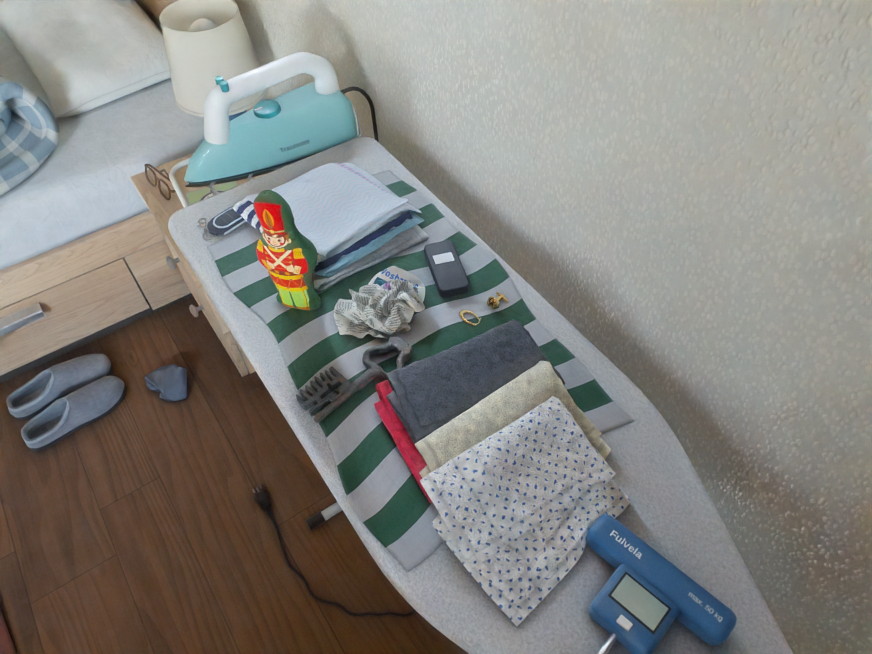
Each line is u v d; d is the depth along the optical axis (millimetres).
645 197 676
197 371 1825
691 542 621
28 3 1869
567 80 694
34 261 1604
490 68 798
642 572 574
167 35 1261
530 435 639
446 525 604
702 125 575
